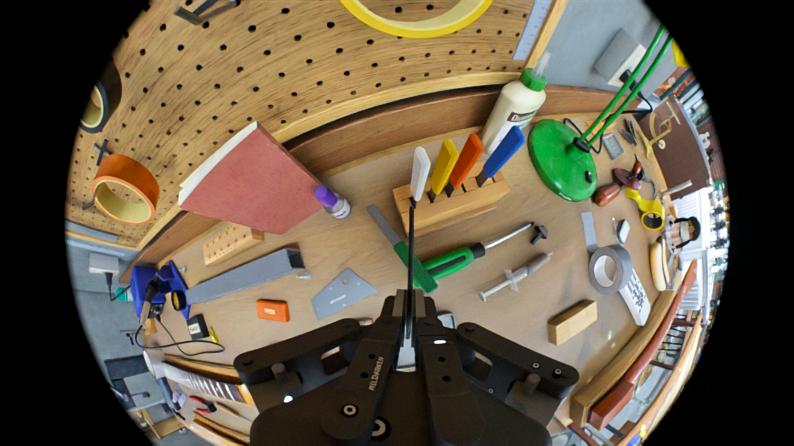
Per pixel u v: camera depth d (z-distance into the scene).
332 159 0.269
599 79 0.192
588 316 0.194
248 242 0.252
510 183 0.271
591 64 0.157
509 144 0.132
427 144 0.292
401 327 0.094
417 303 0.106
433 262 0.227
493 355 0.059
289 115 0.158
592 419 0.101
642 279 0.204
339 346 0.078
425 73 0.172
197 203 0.117
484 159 0.282
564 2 0.056
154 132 0.073
